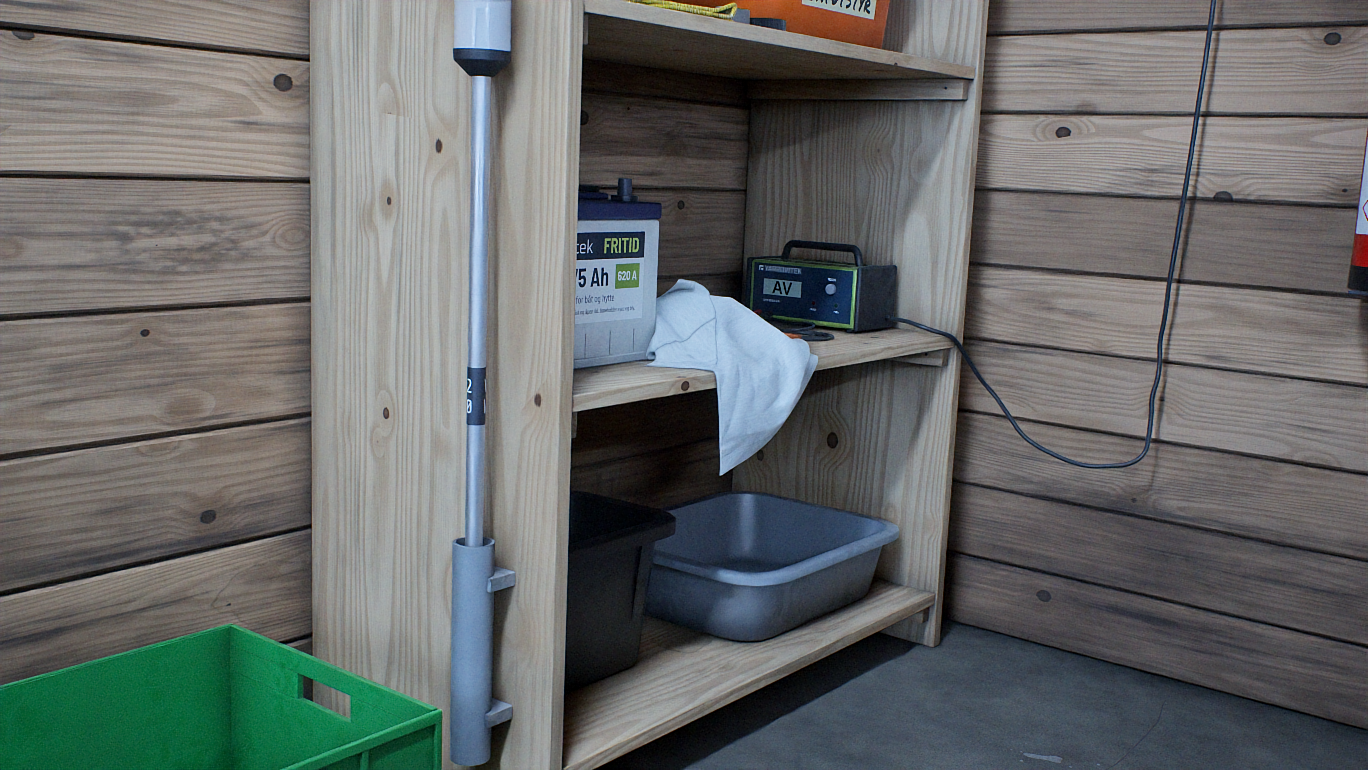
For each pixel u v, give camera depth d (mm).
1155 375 1991
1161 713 1898
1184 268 1949
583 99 1916
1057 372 2085
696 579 1855
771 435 1673
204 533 1524
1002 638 2180
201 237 1470
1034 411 2115
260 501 1577
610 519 1785
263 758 1507
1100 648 2088
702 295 1691
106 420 1413
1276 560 1911
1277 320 1876
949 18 1993
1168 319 1970
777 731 1781
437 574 1499
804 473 2240
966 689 1956
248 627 1589
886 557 2158
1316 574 1880
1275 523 1907
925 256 2058
